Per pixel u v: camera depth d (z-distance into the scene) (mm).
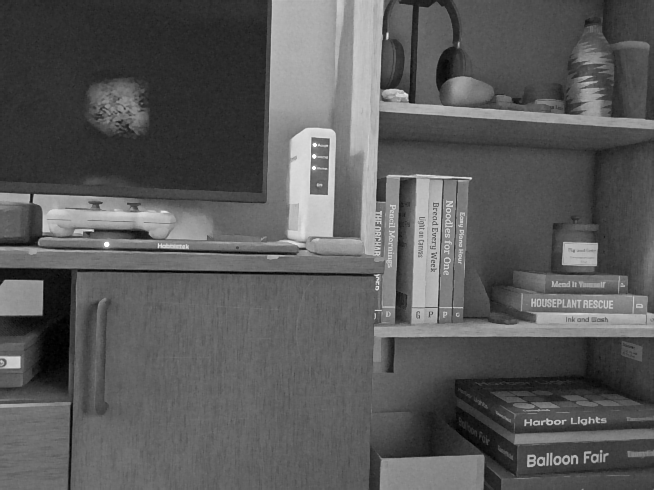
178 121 1008
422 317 1029
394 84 1092
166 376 772
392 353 1317
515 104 1123
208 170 1020
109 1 981
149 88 997
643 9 1234
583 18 1349
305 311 804
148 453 771
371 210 971
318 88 1265
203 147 1017
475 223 1317
